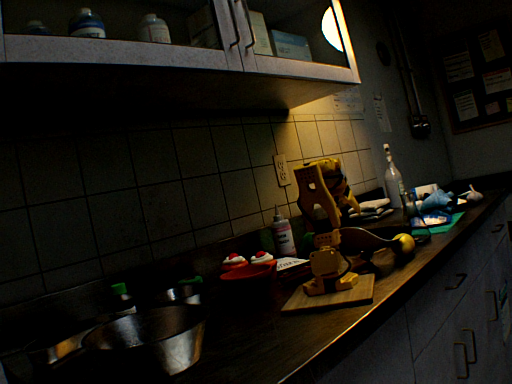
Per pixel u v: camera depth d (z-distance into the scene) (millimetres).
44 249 885
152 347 516
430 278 898
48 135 932
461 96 2869
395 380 721
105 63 713
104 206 1012
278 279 1019
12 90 700
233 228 1312
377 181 2063
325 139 1774
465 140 2918
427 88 2944
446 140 3020
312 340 577
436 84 3001
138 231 1070
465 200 1569
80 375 606
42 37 630
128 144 1092
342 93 1965
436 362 872
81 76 737
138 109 1093
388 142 2253
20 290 829
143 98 999
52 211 913
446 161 2976
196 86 1006
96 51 702
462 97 2865
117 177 1051
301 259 1131
